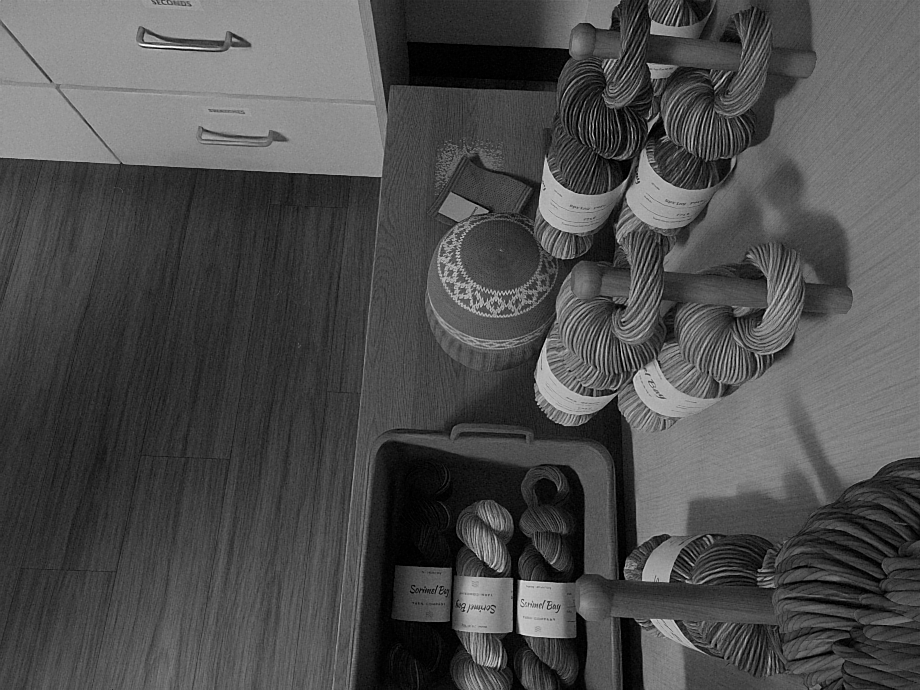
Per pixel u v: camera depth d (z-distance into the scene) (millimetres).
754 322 362
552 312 803
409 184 1006
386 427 885
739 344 374
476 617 744
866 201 340
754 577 333
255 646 1189
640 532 715
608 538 709
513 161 1021
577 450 758
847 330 351
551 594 752
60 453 1296
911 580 93
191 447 1302
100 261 1429
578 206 507
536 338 838
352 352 1369
